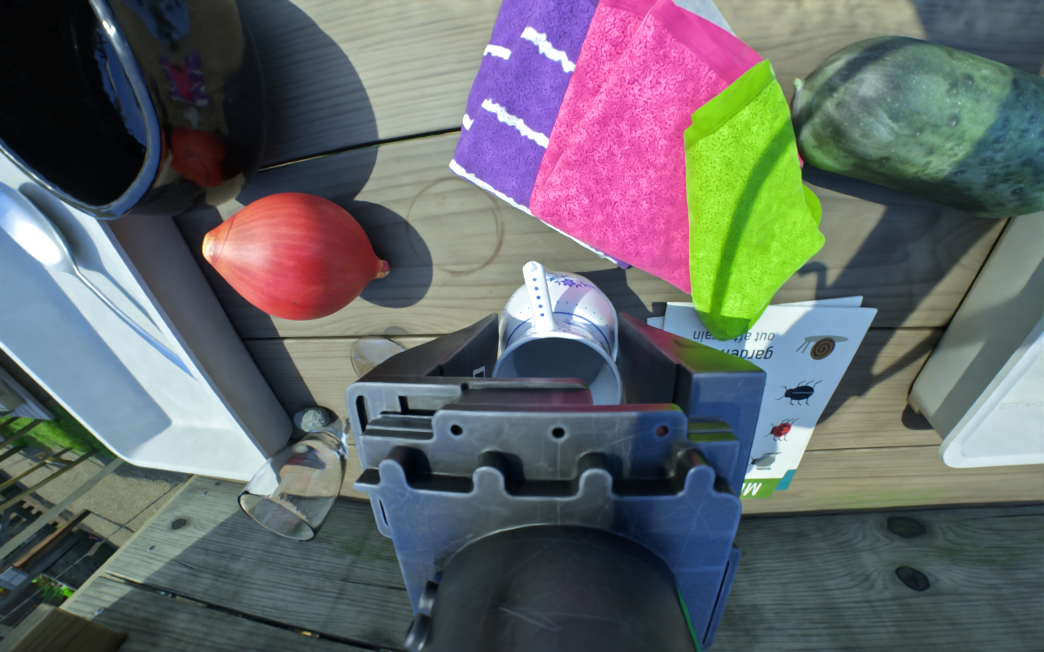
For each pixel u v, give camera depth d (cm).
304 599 27.9
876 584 24.8
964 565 24.7
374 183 18.1
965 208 12.8
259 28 14.0
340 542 33.0
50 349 24.8
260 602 27.5
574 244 19.1
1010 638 20.1
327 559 31.3
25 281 23.1
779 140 12.3
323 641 25.0
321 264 14.6
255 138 14.1
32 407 97.6
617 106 13.3
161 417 33.4
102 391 28.5
